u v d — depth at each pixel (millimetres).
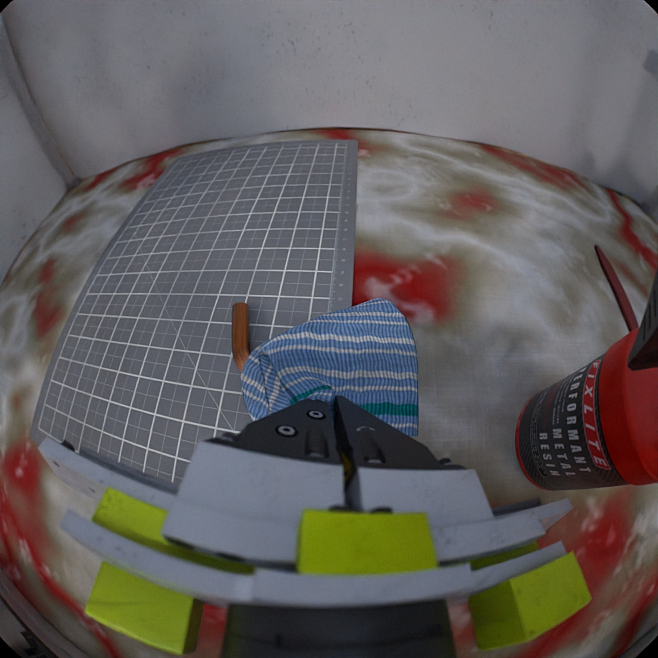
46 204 356
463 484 71
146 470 144
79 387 173
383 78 289
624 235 247
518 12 138
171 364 182
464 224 243
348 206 256
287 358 146
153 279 225
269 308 201
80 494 131
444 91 284
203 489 56
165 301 211
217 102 322
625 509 97
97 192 358
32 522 106
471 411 158
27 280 263
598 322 181
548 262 217
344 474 89
